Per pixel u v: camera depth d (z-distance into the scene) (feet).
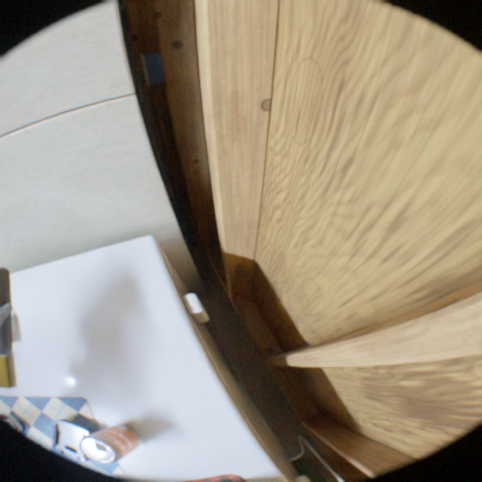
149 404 1.234
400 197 0.770
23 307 1.550
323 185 1.165
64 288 1.664
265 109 1.233
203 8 0.621
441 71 0.399
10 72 0.664
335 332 1.673
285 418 3.221
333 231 1.253
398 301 0.959
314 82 0.845
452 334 0.362
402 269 0.885
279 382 3.510
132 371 1.359
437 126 0.518
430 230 0.702
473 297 0.320
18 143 1.037
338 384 1.974
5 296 0.944
